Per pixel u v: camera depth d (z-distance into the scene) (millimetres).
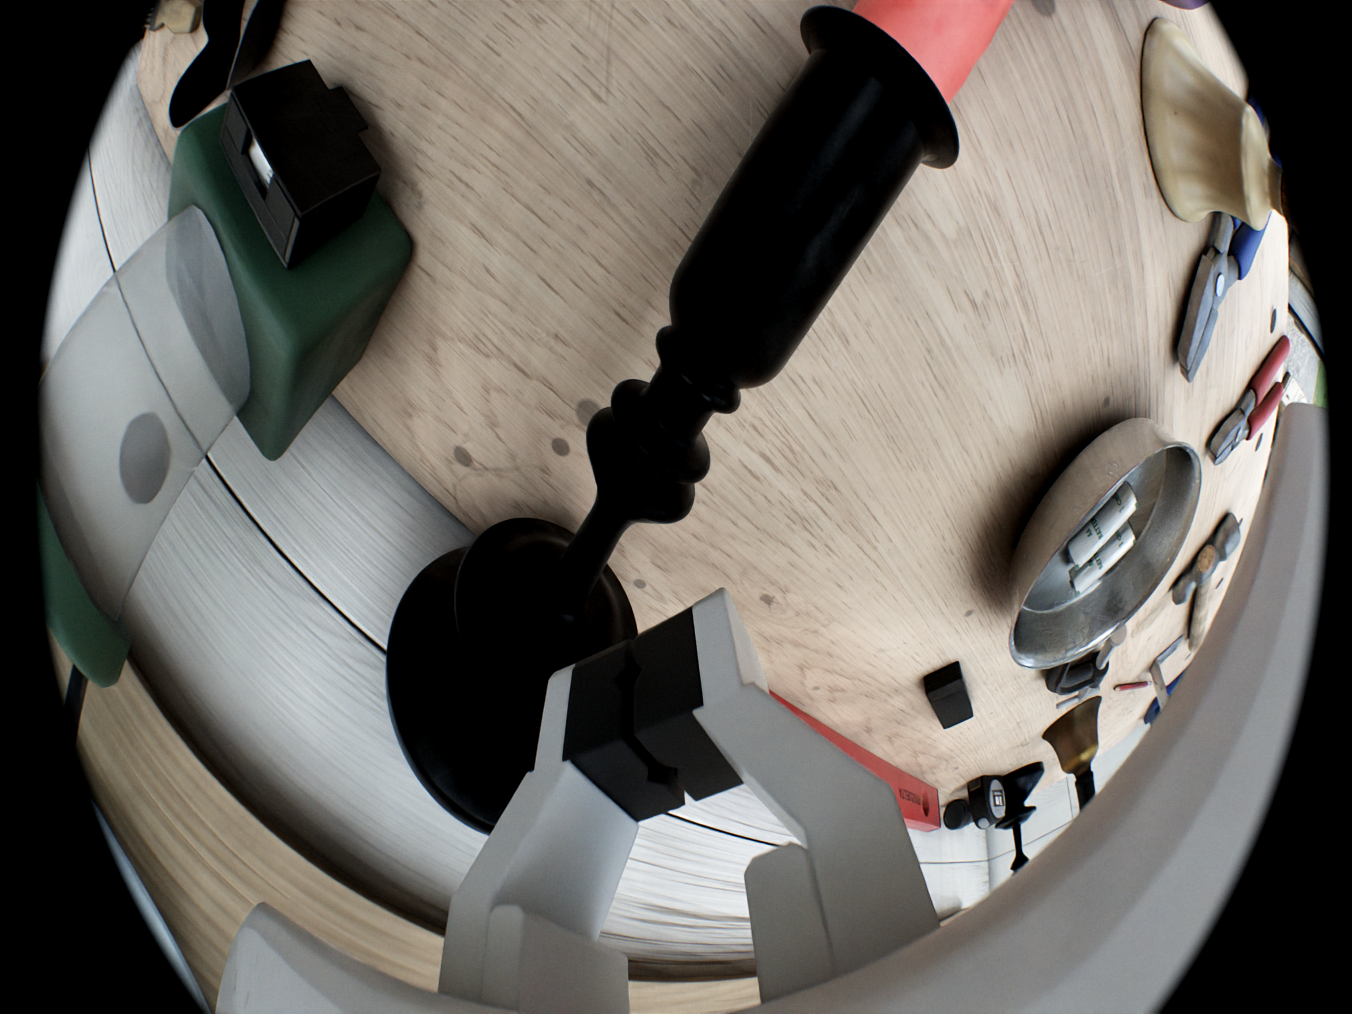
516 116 112
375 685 159
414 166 121
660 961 186
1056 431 146
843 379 153
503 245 139
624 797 52
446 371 173
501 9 90
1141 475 132
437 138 116
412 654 147
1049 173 91
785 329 93
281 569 139
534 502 212
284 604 135
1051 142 85
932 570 205
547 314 154
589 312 152
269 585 131
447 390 179
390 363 174
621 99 109
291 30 74
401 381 179
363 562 179
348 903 87
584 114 112
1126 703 338
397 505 207
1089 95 67
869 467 174
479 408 183
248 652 110
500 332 160
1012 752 388
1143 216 80
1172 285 86
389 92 103
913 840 487
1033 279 114
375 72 97
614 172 122
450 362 170
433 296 152
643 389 121
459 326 160
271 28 65
